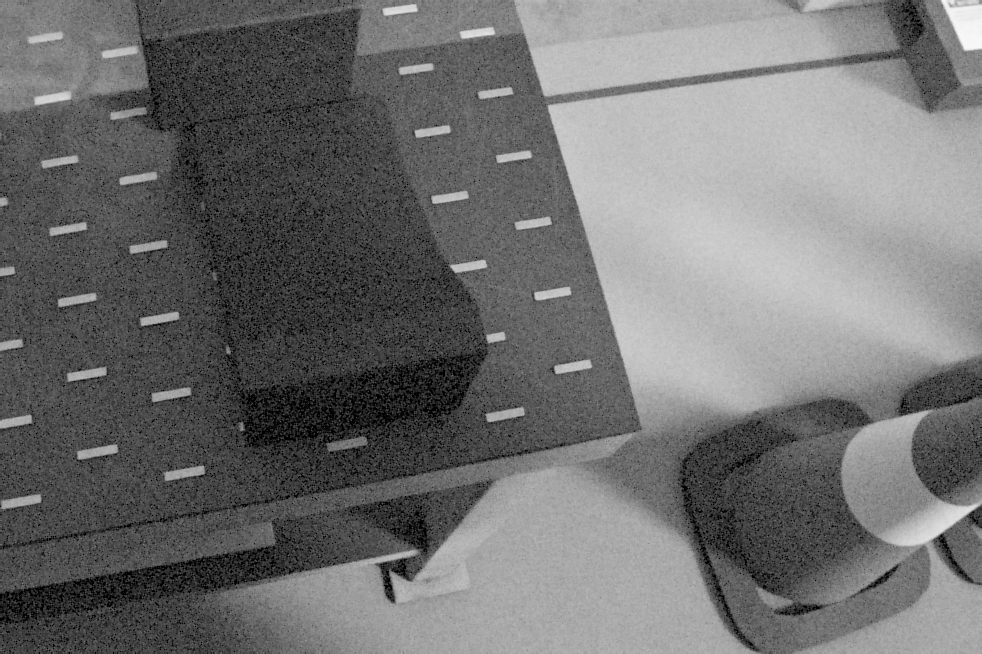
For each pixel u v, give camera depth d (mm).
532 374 644
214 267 662
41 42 710
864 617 1305
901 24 1599
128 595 1115
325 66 653
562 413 636
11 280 657
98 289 656
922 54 1541
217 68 634
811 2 1578
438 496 1034
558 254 668
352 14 609
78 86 700
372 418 616
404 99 701
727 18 1596
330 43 632
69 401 634
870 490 1090
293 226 632
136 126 691
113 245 665
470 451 628
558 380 643
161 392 635
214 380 639
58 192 676
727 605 1311
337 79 669
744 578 1317
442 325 546
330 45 634
